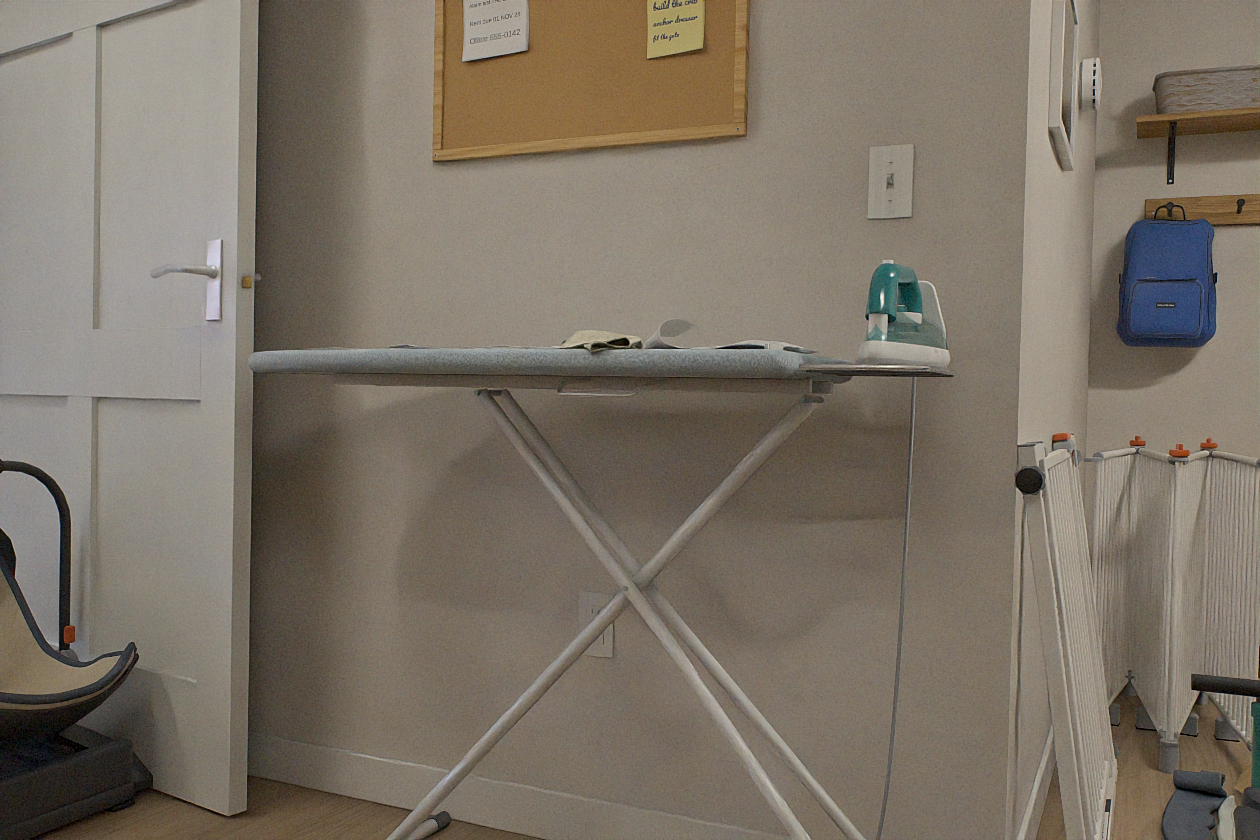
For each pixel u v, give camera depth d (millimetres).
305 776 2219
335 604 2197
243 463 2044
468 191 2054
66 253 2366
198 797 2092
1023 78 1639
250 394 2052
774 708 1813
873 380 1738
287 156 2237
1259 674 3046
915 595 1714
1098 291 3534
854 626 1755
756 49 1814
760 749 1824
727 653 1847
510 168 2015
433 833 2005
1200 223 3298
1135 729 2757
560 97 1957
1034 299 1824
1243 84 3181
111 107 2267
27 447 2461
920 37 1702
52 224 2397
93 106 2280
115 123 2259
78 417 2319
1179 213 3416
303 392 2226
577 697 1968
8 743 1936
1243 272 3361
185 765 2115
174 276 2149
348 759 2172
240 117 2015
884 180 1723
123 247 2246
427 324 2096
